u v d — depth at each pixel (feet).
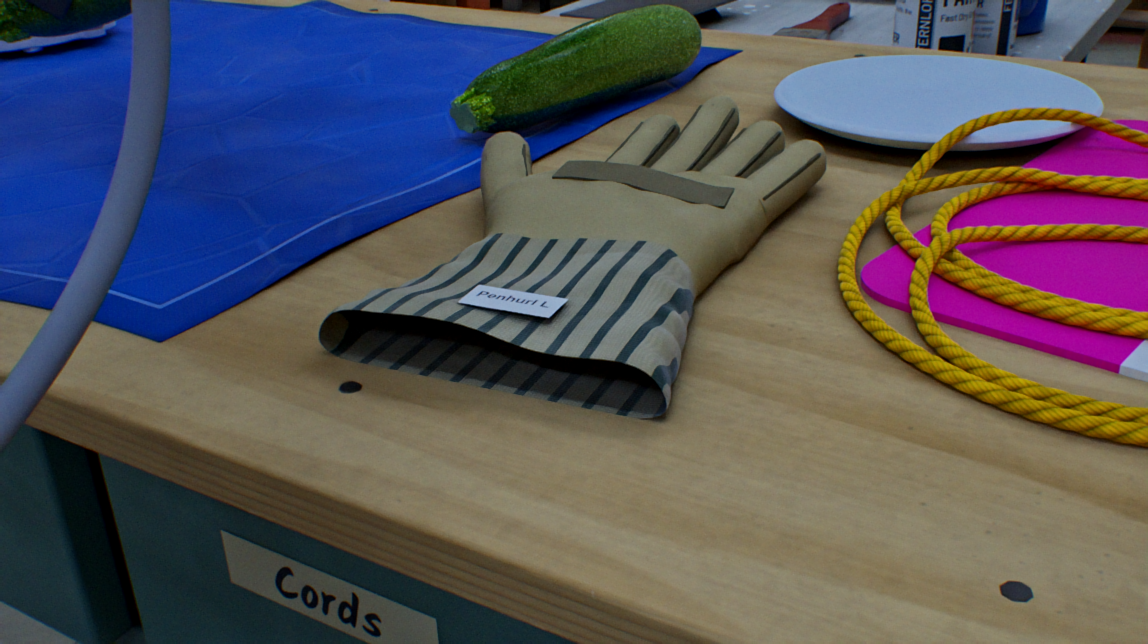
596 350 1.167
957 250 1.445
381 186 1.824
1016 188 1.667
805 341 1.305
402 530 1.023
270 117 2.196
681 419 1.160
